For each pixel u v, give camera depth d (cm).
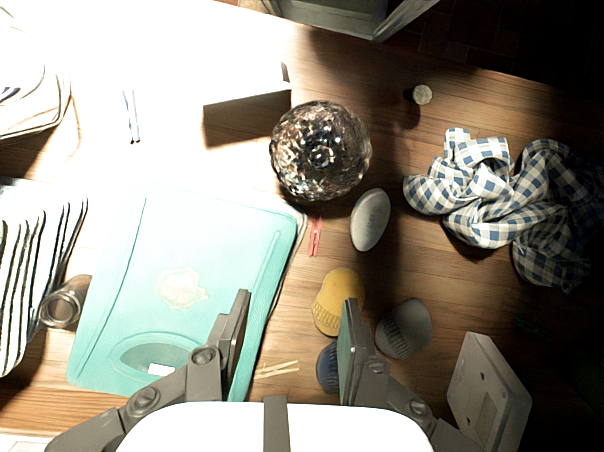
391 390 14.0
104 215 47.0
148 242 42.8
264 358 50.4
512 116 54.3
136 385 43.2
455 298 53.9
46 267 42.0
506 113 54.1
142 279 42.8
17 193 41.6
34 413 43.1
